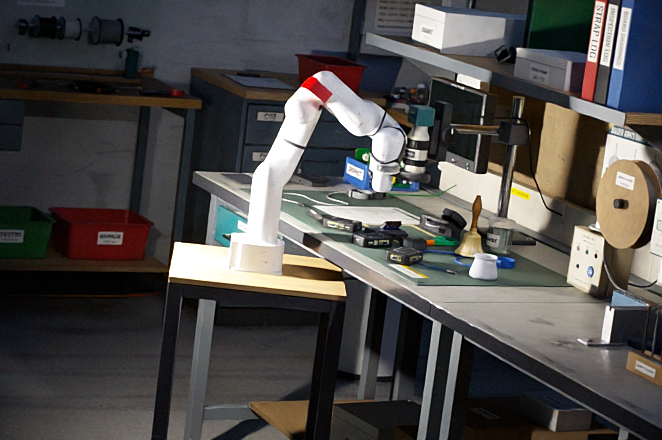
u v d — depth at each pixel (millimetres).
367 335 6189
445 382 4636
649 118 4747
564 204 5403
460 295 4635
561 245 5377
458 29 5615
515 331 4348
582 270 4857
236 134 7474
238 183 5729
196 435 5970
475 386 7229
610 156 5274
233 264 5048
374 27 8222
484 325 4368
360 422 5504
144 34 7663
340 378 7109
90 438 6079
